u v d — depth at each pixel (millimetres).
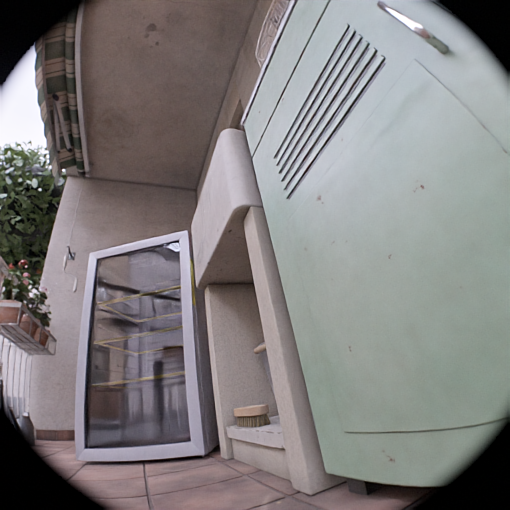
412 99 250
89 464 764
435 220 229
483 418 172
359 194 317
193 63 2072
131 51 1883
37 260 2928
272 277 530
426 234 236
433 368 220
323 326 367
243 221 655
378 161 292
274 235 520
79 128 2243
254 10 1800
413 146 251
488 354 179
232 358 854
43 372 1797
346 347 323
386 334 271
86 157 2483
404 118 260
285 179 490
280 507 326
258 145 625
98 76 1982
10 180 2430
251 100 666
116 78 2035
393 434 250
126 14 1641
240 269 907
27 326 1379
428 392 221
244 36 1958
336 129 363
